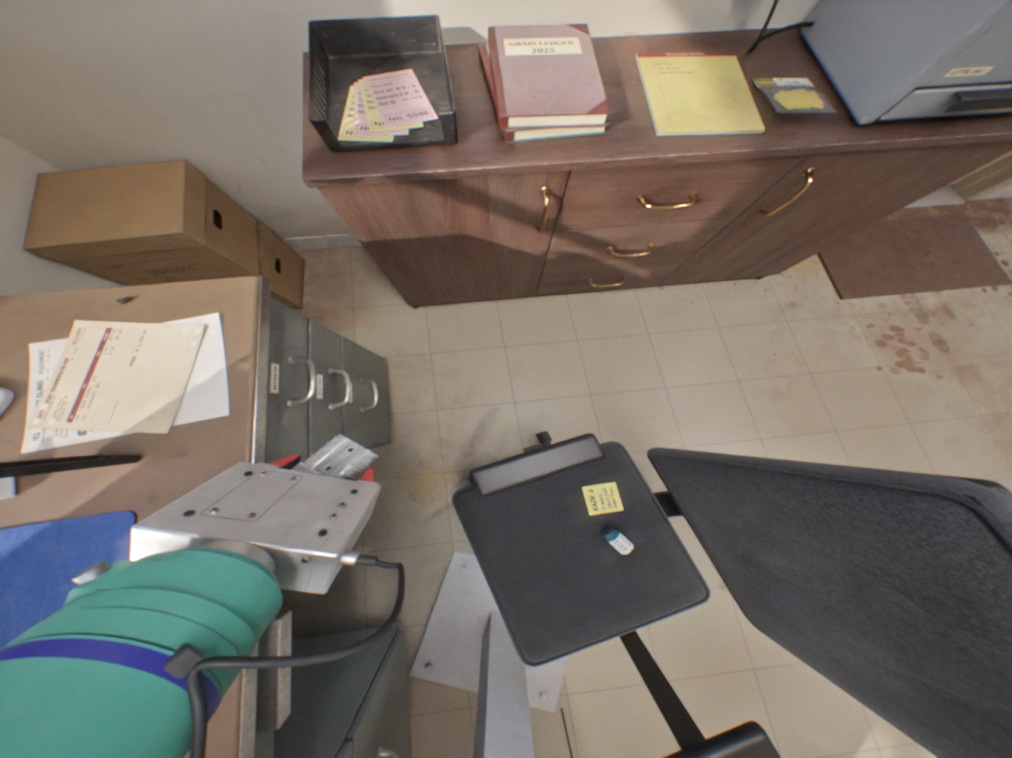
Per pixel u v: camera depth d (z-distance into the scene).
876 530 0.270
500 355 1.240
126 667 0.121
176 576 0.157
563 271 1.053
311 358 0.644
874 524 0.270
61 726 0.103
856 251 1.381
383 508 1.084
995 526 0.206
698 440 1.161
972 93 0.557
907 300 1.331
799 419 1.187
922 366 1.252
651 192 0.706
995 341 1.286
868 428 1.182
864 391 1.221
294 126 0.822
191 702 0.126
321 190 0.607
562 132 0.594
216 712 0.349
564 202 0.711
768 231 0.926
